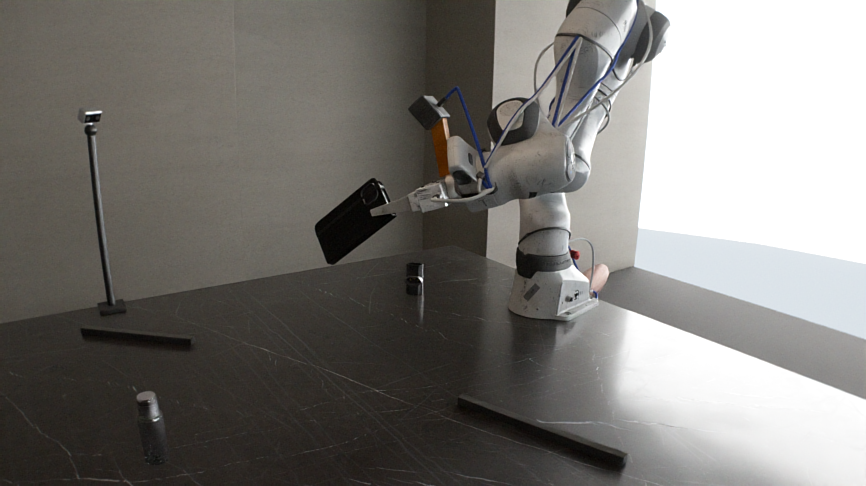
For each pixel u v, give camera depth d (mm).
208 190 2220
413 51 3426
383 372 1036
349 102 3265
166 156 2092
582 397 960
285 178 3152
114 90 1922
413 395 960
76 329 1159
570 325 1258
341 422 875
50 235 1906
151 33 1946
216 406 902
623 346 1156
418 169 3658
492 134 928
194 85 2087
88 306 2043
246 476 738
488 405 904
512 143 902
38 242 1886
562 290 1278
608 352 1128
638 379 1020
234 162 2255
